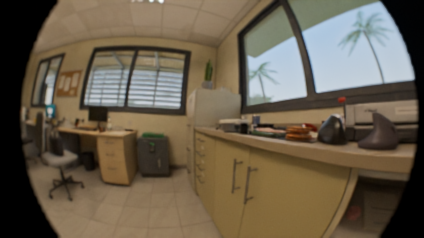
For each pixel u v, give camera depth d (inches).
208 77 57.54
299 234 6.51
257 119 38.55
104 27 41.25
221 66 86.49
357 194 7.57
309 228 5.89
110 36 53.57
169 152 78.85
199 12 53.77
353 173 4.23
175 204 39.13
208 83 56.19
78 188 20.69
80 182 22.69
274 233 9.48
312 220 6.06
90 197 21.42
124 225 18.85
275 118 39.93
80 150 43.84
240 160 19.06
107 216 18.39
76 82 42.44
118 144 41.55
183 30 70.38
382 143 2.46
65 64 32.50
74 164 32.06
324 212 5.35
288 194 9.75
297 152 9.15
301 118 30.02
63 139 26.63
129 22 48.29
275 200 11.15
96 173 40.65
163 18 54.52
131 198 34.51
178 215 32.59
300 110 30.42
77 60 40.31
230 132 23.88
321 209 5.76
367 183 8.01
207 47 93.28
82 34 33.02
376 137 3.11
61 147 16.23
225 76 79.37
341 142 6.73
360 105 7.25
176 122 81.95
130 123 66.92
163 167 61.15
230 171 21.79
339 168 5.53
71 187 17.60
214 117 53.70
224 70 81.24
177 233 23.49
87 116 50.01
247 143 16.45
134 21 49.21
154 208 33.27
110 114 60.02
